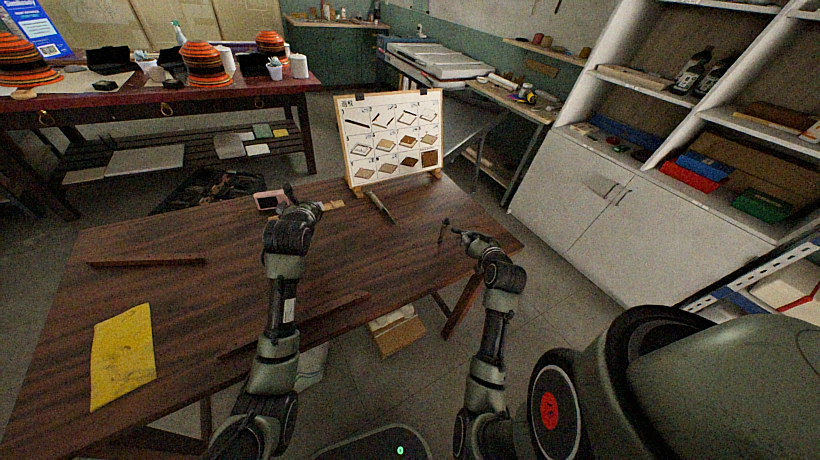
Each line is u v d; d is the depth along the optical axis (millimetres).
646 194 1409
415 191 1046
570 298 1744
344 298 660
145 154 2019
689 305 1375
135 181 2143
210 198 1888
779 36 1059
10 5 1526
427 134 1042
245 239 788
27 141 2383
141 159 1970
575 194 1736
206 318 611
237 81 1769
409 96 949
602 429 172
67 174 1784
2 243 1618
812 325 140
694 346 146
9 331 1279
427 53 2517
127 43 3050
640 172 1404
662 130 1617
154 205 1973
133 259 680
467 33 2677
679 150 1497
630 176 1448
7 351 1219
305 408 1177
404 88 3547
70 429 454
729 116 1182
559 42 1977
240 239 786
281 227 493
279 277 477
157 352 551
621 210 1532
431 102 1000
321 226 858
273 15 3495
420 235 873
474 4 2514
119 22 2920
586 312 1679
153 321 594
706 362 137
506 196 2288
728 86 1167
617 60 1590
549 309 1667
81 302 609
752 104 1206
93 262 665
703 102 1160
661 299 1485
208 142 2269
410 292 714
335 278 722
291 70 1920
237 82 1756
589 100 1736
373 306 674
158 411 483
